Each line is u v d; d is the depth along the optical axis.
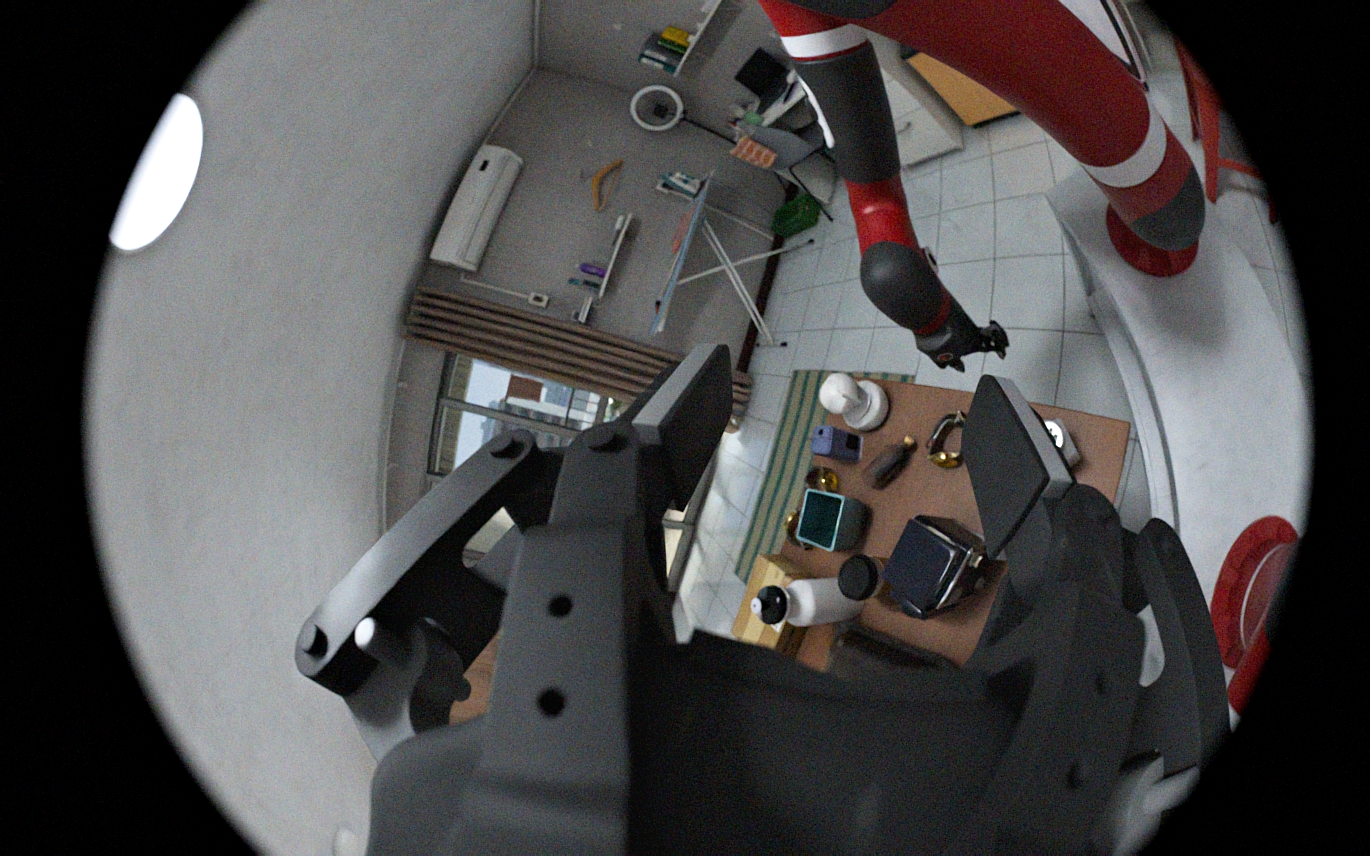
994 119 0.823
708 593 2.288
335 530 1.140
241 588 0.384
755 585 0.656
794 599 0.447
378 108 0.569
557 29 1.166
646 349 2.097
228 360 0.364
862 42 0.178
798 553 0.668
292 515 0.771
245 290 0.371
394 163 0.877
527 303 1.962
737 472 2.361
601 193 1.971
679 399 0.065
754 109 1.619
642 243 2.142
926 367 1.217
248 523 0.485
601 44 1.336
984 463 0.060
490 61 1.032
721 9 0.987
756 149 1.469
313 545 0.922
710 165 2.178
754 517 2.045
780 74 1.274
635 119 1.803
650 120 1.947
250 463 0.514
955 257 1.121
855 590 0.407
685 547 2.709
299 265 0.594
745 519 2.136
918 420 0.494
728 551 2.211
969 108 0.831
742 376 2.380
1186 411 0.156
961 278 1.092
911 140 1.136
